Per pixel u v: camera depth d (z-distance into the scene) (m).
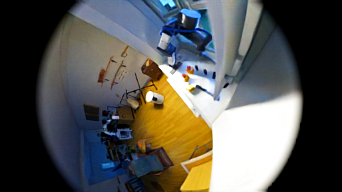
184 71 0.713
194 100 0.595
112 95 1.919
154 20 0.326
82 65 0.651
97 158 2.221
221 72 0.095
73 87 0.682
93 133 2.378
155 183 1.298
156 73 1.897
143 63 1.819
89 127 1.909
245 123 0.068
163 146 1.576
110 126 2.496
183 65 0.735
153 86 2.252
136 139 2.348
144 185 1.555
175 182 0.994
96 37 0.521
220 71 0.095
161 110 1.857
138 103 2.465
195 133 1.228
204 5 0.087
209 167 0.335
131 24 0.286
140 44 0.577
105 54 0.948
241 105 0.132
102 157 2.651
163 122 1.742
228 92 0.419
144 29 0.377
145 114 2.223
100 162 2.213
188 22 0.114
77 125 1.196
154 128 1.879
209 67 0.551
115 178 1.182
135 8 0.177
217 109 0.459
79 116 1.212
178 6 0.150
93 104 1.527
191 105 0.796
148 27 0.372
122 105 2.539
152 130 1.910
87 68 0.800
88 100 1.292
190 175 0.361
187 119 1.404
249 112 0.072
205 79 0.564
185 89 0.668
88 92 1.167
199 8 0.114
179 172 1.083
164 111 1.794
